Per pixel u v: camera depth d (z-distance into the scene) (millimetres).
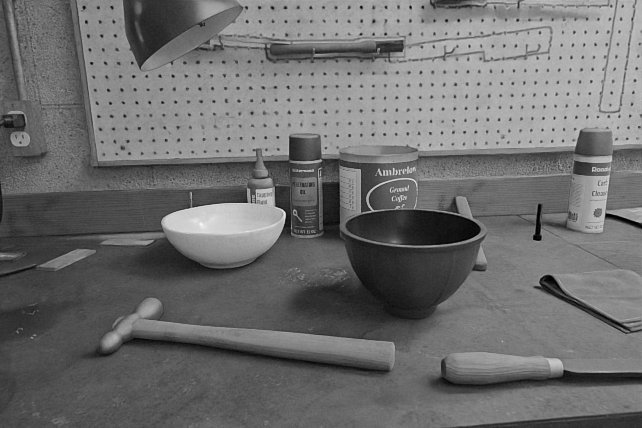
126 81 985
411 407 456
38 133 985
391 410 452
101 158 1016
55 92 1000
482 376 474
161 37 604
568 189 1121
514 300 679
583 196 968
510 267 802
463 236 668
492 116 1081
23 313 659
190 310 666
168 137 1020
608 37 1065
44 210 1011
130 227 1038
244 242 764
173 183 1069
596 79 1085
